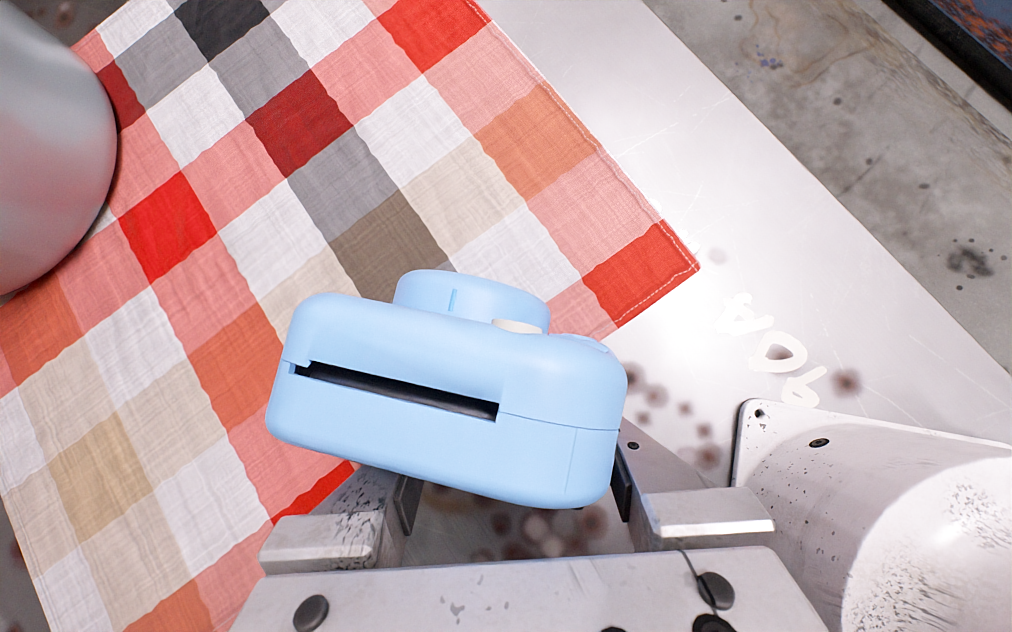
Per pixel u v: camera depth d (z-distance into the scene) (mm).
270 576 77
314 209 237
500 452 86
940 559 113
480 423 88
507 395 88
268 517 216
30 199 214
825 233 203
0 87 194
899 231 990
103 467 232
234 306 235
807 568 132
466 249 223
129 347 240
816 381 194
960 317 948
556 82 232
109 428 234
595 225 215
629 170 220
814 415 186
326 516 92
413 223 228
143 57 268
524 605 67
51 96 216
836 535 127
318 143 243
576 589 69
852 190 1017
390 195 233
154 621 216
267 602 72
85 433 236
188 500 223
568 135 224
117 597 220
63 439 237
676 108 221
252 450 222
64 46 242
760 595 66
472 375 89
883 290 196
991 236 964
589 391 90
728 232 209
